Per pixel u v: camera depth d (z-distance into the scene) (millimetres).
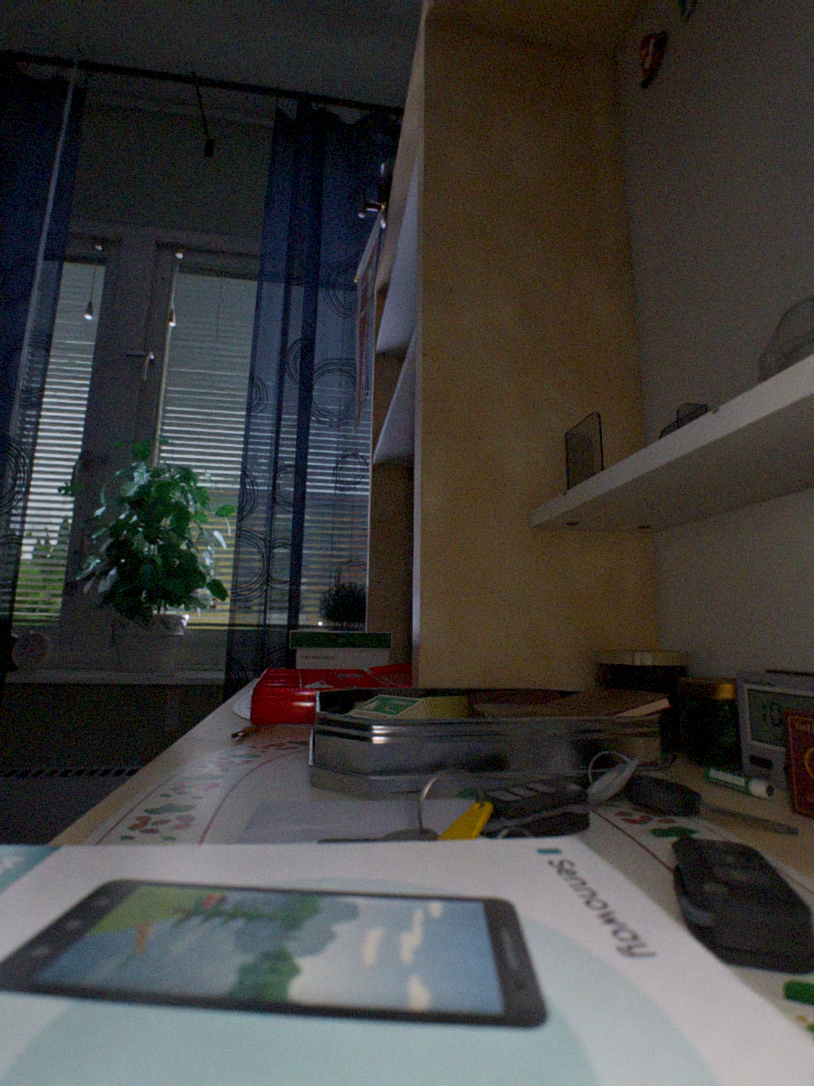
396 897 121
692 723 499
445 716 404
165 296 1569
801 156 400
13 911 110
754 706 355
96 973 91
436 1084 69
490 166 623
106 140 1585
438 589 526
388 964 96
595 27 651
